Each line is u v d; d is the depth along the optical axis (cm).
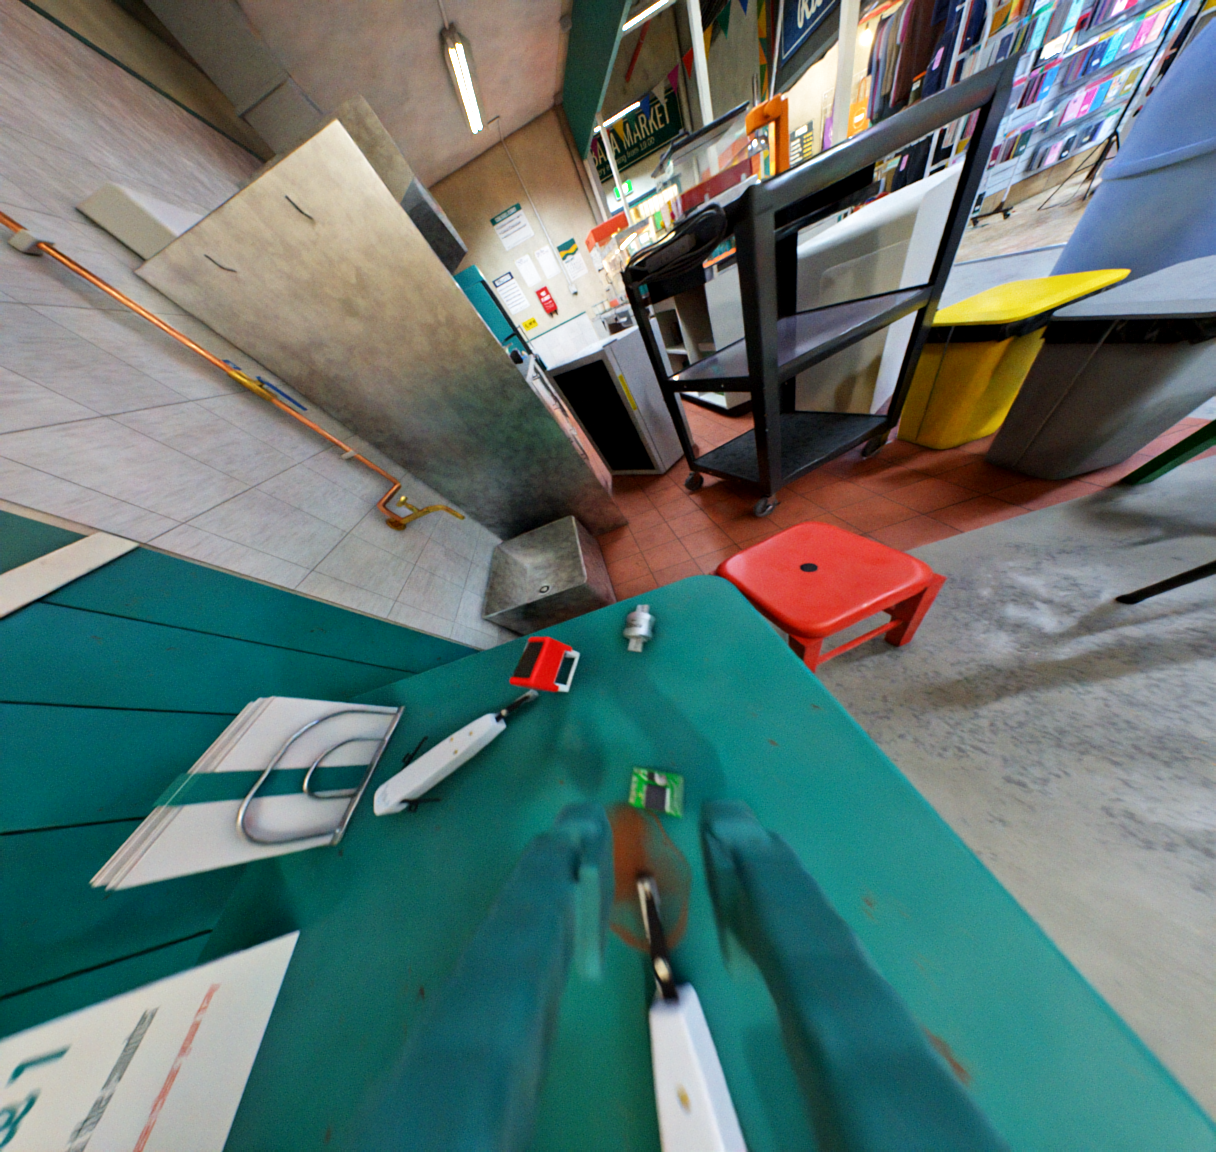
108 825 34.0
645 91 495.5
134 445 53.9
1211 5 198.5
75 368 52.7
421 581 95.0
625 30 350.6
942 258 82.1
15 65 72.7
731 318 166.1
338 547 77.1
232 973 20.5
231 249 69.9
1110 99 286.4
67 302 56.7
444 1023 6.8
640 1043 14.5
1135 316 64.3
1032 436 93.0
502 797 24.9
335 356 88.5
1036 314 80.5
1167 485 82.7
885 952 13.8
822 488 131.7
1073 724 58.9
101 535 44.3
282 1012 20.2
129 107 97.4
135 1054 17.1
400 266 76.7
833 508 121.2
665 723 24.3
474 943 8.7
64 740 34.4
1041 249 228.3
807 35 363.0
